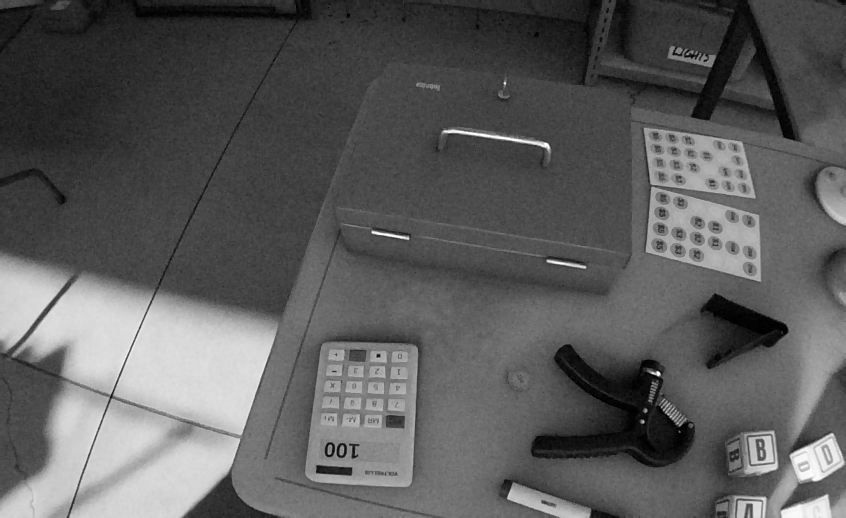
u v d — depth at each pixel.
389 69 0.668
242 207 1.614
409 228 0.567
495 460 0.513
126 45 2.103
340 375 0.550
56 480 1.205
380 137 0.610
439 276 0.621
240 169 1.692
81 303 1.473
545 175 0.571
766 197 0.653
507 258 0.573
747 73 1.688
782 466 0.479
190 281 1.493
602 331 0.575
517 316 0.590
